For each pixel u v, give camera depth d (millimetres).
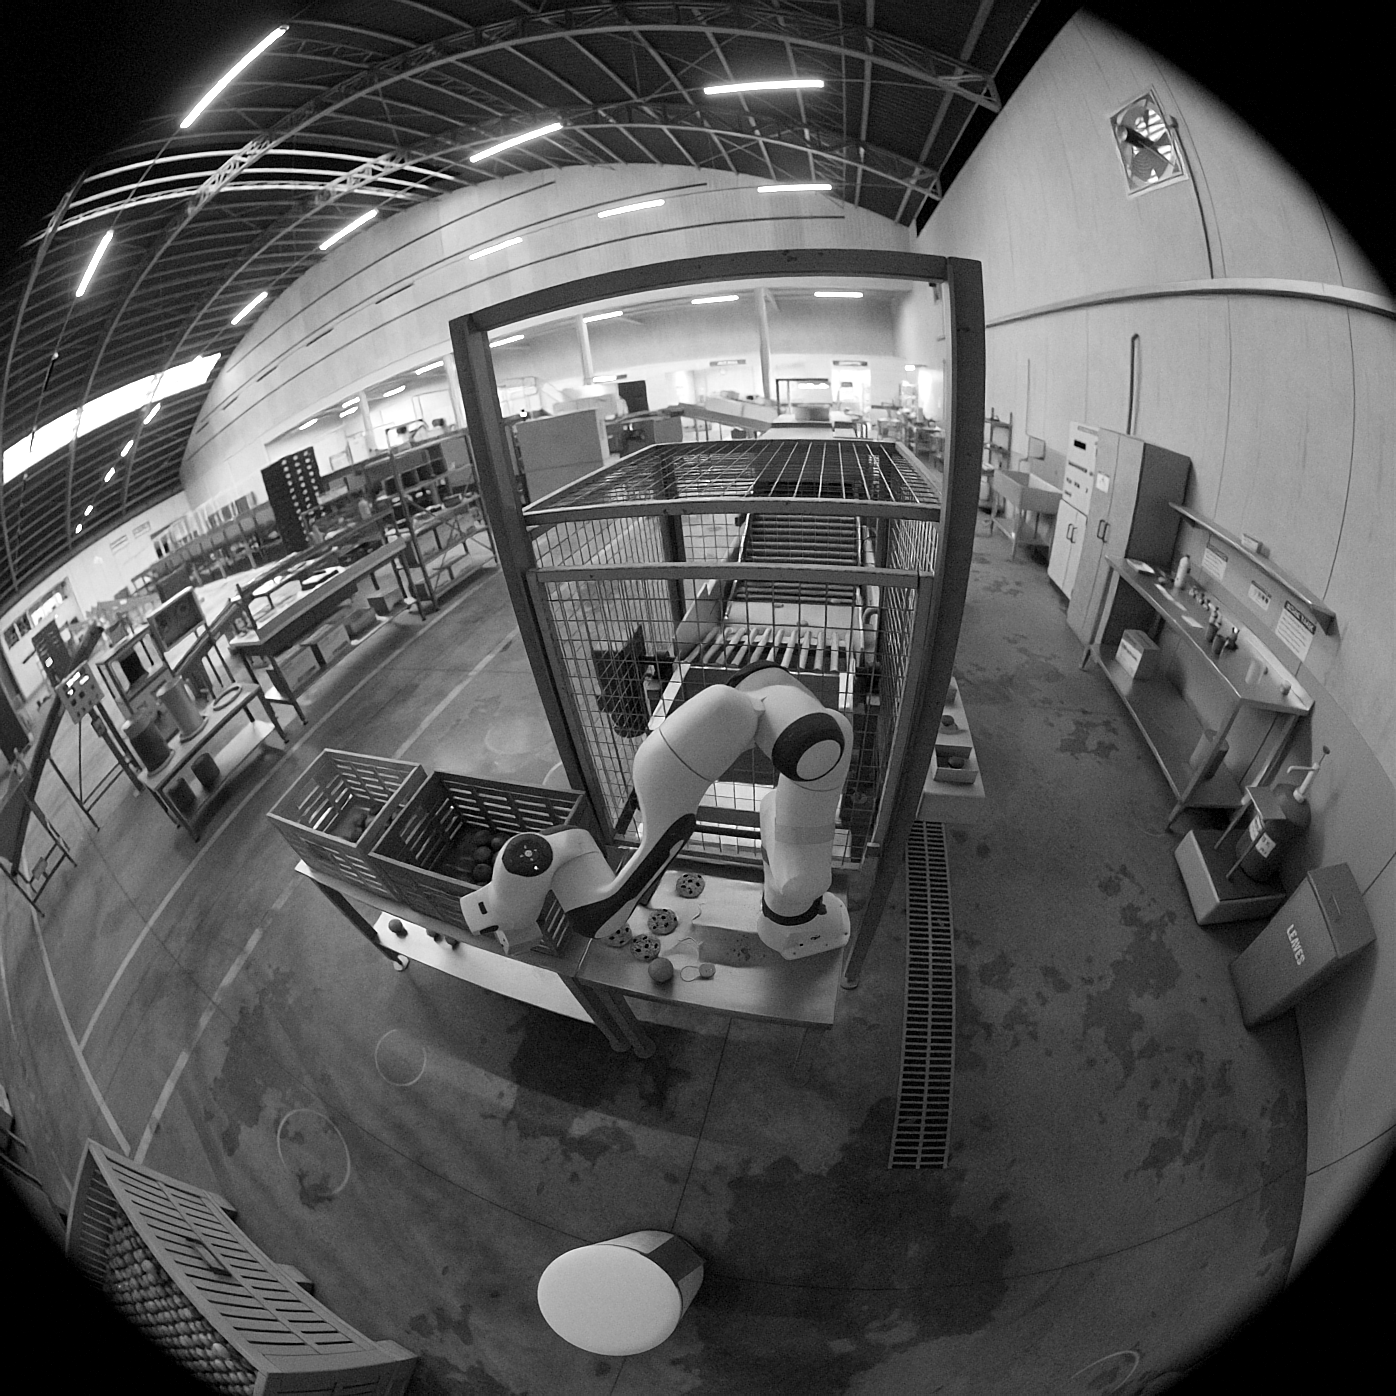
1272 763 1420
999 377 5480
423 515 4808
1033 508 4332
